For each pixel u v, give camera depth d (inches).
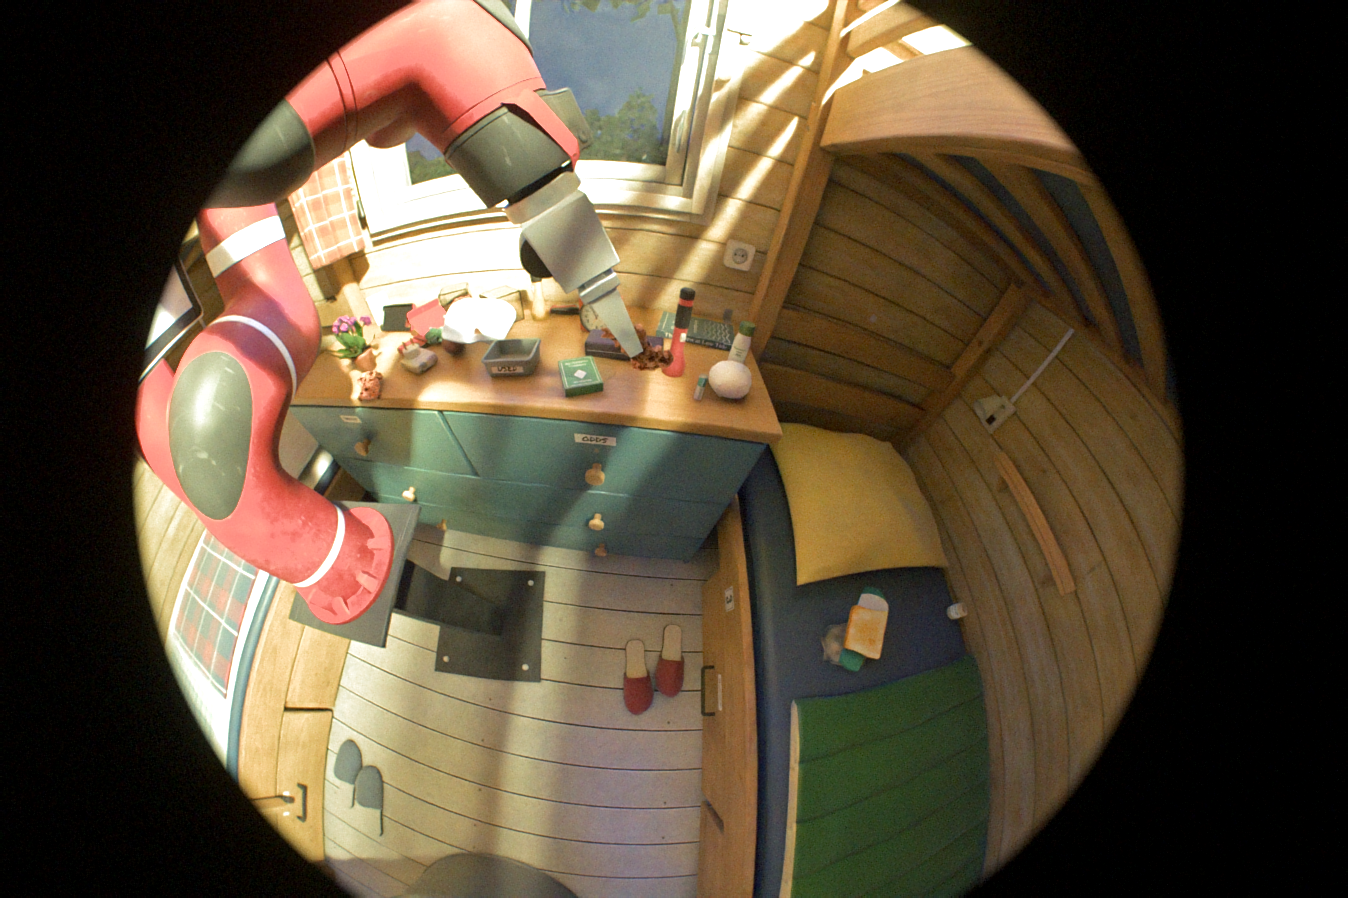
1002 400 21.72
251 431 4.20
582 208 5.65
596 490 24.55
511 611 33.62
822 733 15.70
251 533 4.59
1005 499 21.49
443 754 20.29
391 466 23.21
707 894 10.90
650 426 18.00
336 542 9.55
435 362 18.38
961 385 27.86
